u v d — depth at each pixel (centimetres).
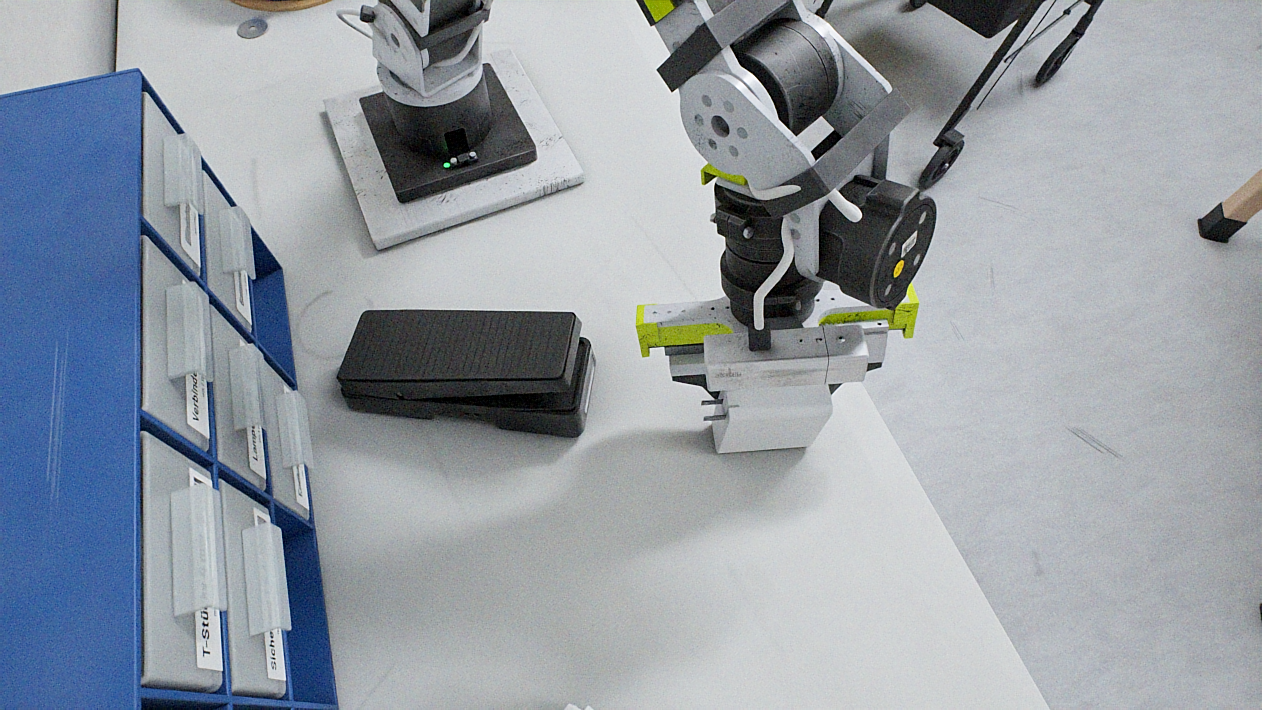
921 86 211.0
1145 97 211.3
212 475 36.7
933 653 46.5
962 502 144.8
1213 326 168.9
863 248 33.0
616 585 48.2
